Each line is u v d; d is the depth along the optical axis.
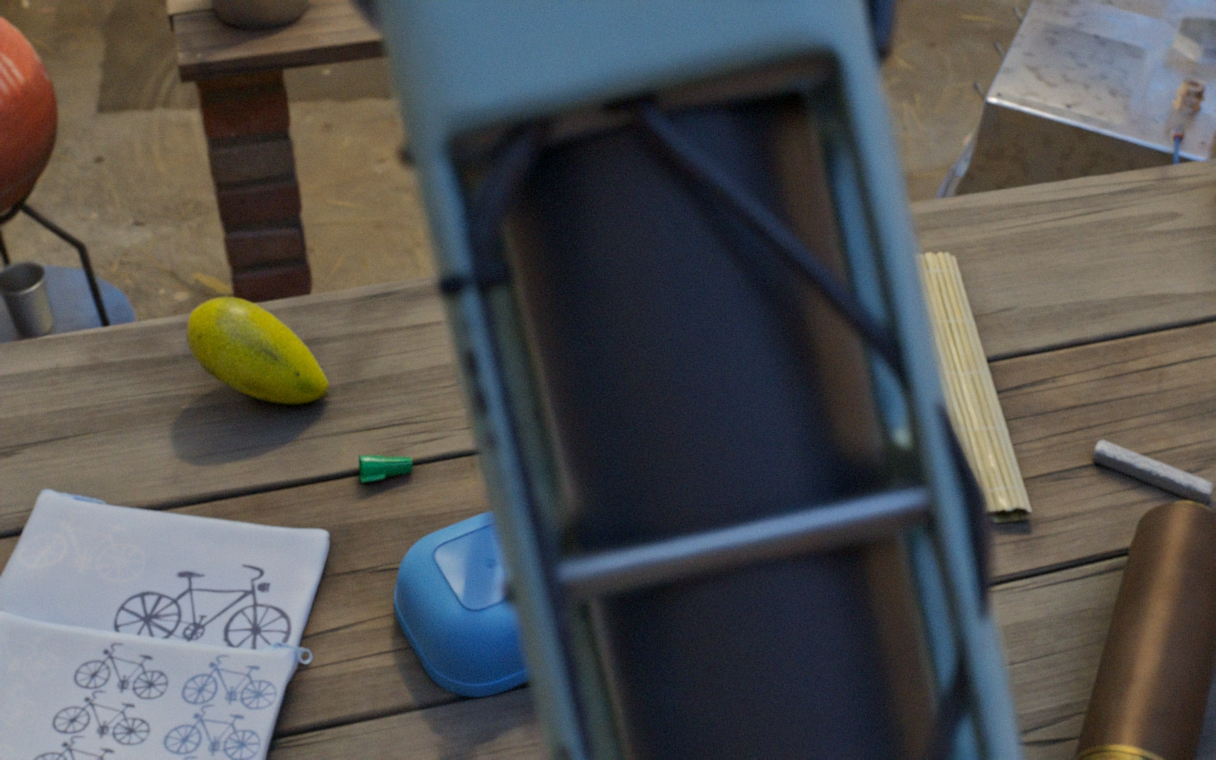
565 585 0.259
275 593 0.826
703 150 0.257
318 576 0.838
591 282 0.262
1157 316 1.031
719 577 0.260
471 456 0.918
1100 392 0.975
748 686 0.261
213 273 2.565
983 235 1.090
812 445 0.263
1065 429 0.949
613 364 0.262
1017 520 0.889
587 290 0.263
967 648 0.251
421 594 0.792
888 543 0.274
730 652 0.261
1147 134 1.492
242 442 0.919
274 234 1.997
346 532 0.870
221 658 0.780
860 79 0.246
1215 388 0.981
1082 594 0.853
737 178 0.258
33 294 2.069
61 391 0.945
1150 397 0.973
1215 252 1.086
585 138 0.258
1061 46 1.607
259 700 0.762
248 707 0.759
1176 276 1.064
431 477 0.903
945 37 3.202
